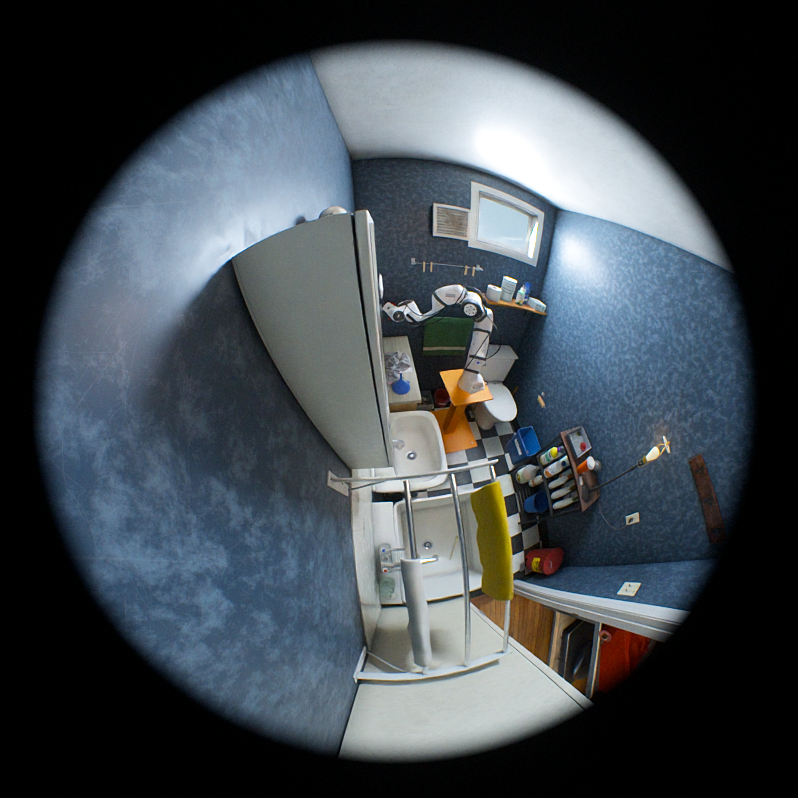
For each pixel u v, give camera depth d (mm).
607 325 492
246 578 55
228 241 59
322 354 182
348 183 379
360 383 224
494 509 280
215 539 51
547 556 703
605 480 531
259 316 131
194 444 64
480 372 1686
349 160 262
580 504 570
